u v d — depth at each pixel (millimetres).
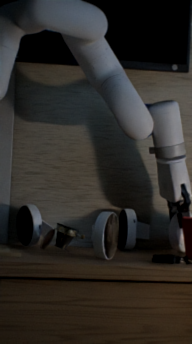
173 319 1545
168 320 1543
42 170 1911
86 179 1926
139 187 1943
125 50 1873
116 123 1936
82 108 1925
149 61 1880
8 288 1501
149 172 1947
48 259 1571
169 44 1887
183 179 1792
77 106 1924
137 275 1523
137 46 1877
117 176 1936
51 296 1512
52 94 1915
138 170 1943
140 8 1878
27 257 1592
